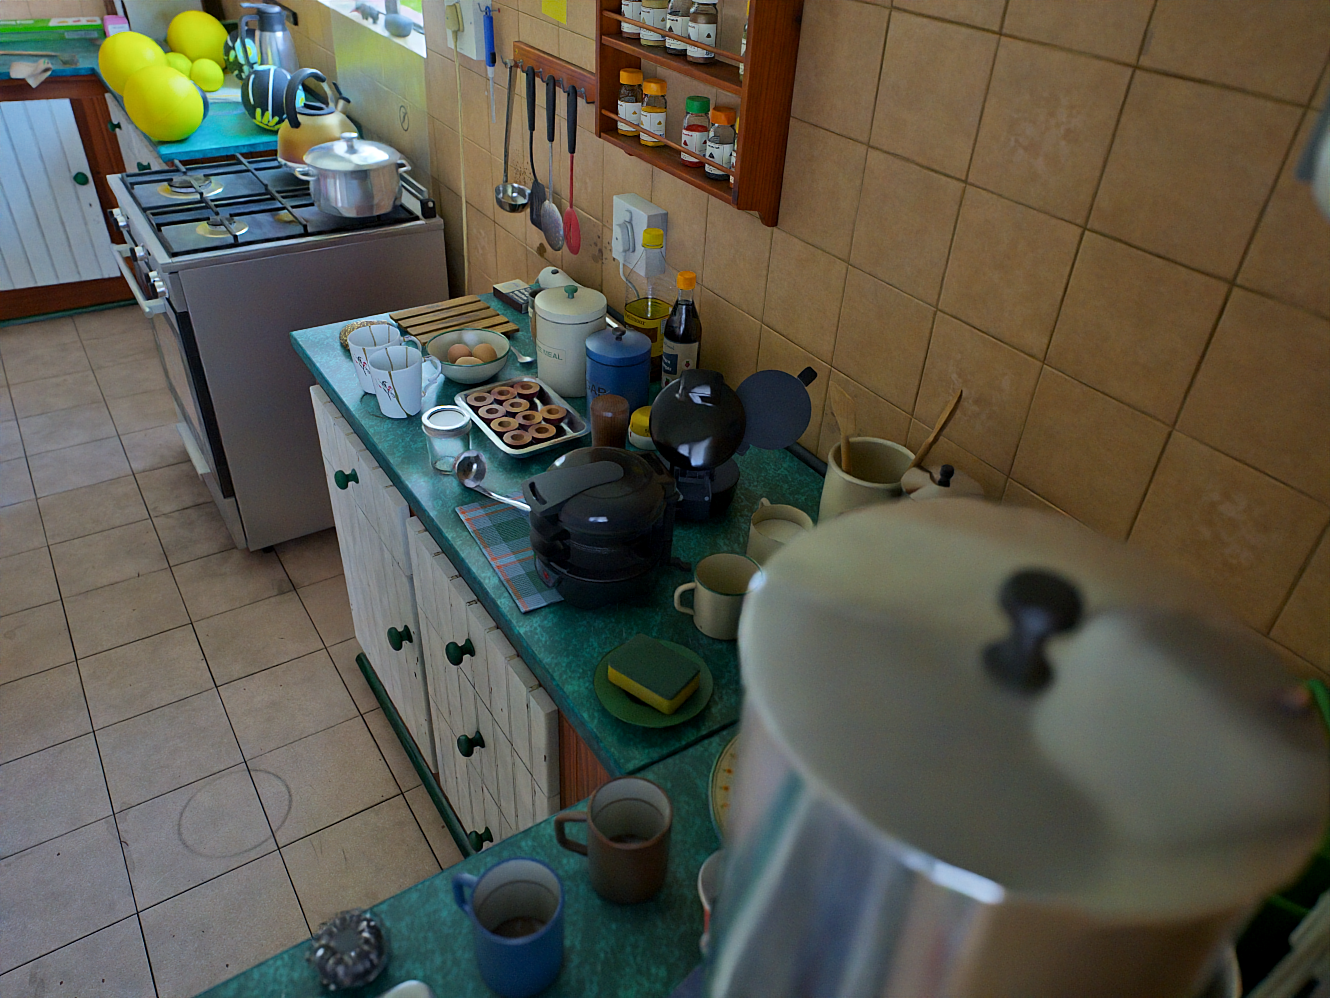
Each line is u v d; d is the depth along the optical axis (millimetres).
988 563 415
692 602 1303
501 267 2441
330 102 2675
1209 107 930
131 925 1832
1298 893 834
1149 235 1015
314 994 855
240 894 1893
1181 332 1016
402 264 2493
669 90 1639
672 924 926
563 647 1221
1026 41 1070
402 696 2034
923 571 408
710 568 1275
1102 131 1025
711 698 1164
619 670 1132
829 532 437
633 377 1597
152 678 2333
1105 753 333
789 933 380
